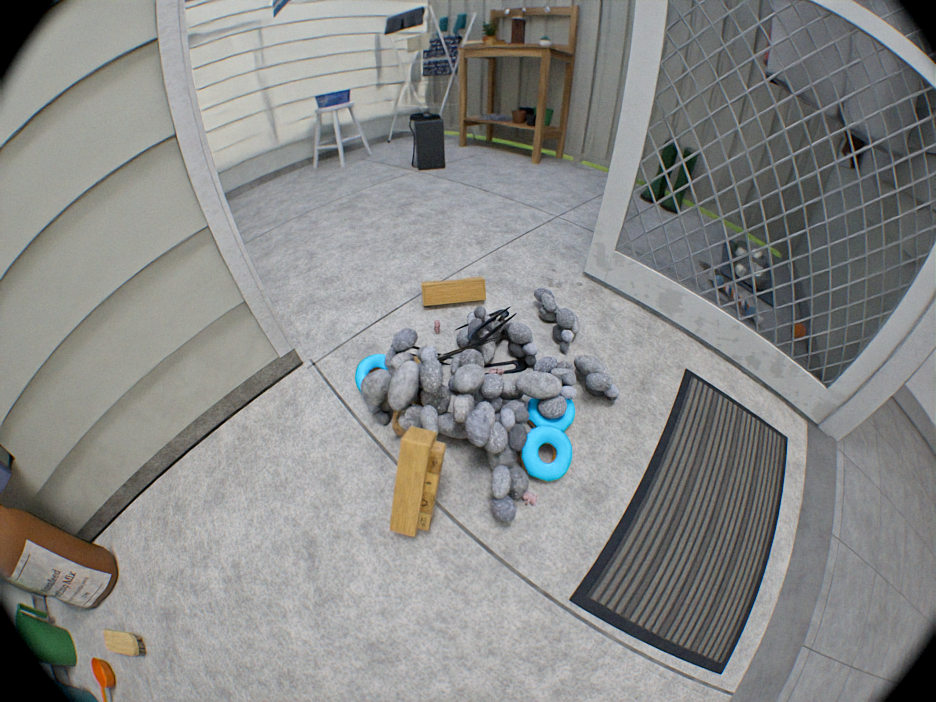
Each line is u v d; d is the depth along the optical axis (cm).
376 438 54.2
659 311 77.1
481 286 77.1
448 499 47.2
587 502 46.5
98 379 25.1
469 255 96.1
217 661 19.2
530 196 134.0
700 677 20.3
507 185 143.6
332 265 92.9
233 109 124.0
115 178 17.8
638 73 44.1
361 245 101.1
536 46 121.0
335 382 62.4
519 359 67.9
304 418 56.0
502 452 48.2
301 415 56.4
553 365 60.2
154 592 23.1
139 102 14.6
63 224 12.6
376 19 146.8
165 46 11.9
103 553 19.9
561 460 48.7
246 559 35.1
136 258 26.1
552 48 119.7
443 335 72.3
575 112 167.0
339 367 65.2
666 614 30.5
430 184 143.4
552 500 47.0
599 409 59.2
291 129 167.1
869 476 34.6
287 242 105.9
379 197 132.6
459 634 31.8
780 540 34.2
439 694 24.3
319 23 121.8
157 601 22.1
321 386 61.5
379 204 126.5
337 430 54.8
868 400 34.1
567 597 35.6
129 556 25.4
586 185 152.7
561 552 40.8
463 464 51.6
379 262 93.4
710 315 65.7
